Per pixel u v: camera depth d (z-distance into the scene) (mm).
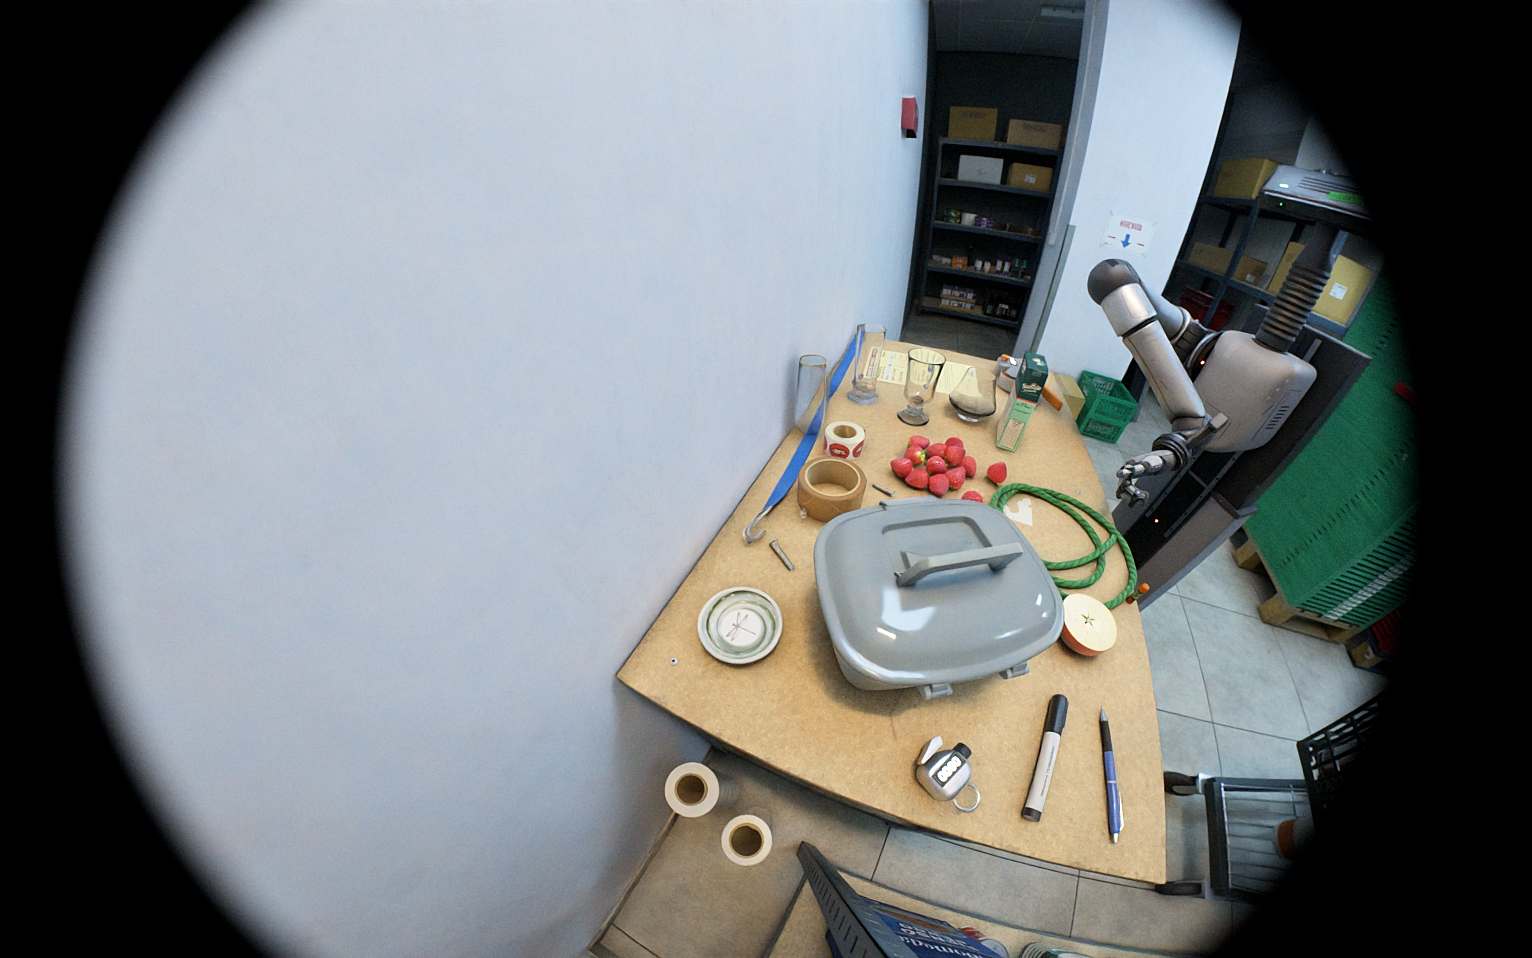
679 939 548
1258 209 1016
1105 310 449
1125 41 772
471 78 104
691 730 689
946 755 252
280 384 89
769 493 573
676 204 262
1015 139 2252
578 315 221
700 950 527
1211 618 917
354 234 97
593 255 213
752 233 381
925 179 2787
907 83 1065
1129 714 252
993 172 2560
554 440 234
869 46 554
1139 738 230
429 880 166
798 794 829
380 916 122
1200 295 1747
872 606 273
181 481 62
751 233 380
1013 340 3240
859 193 750
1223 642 830
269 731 89
